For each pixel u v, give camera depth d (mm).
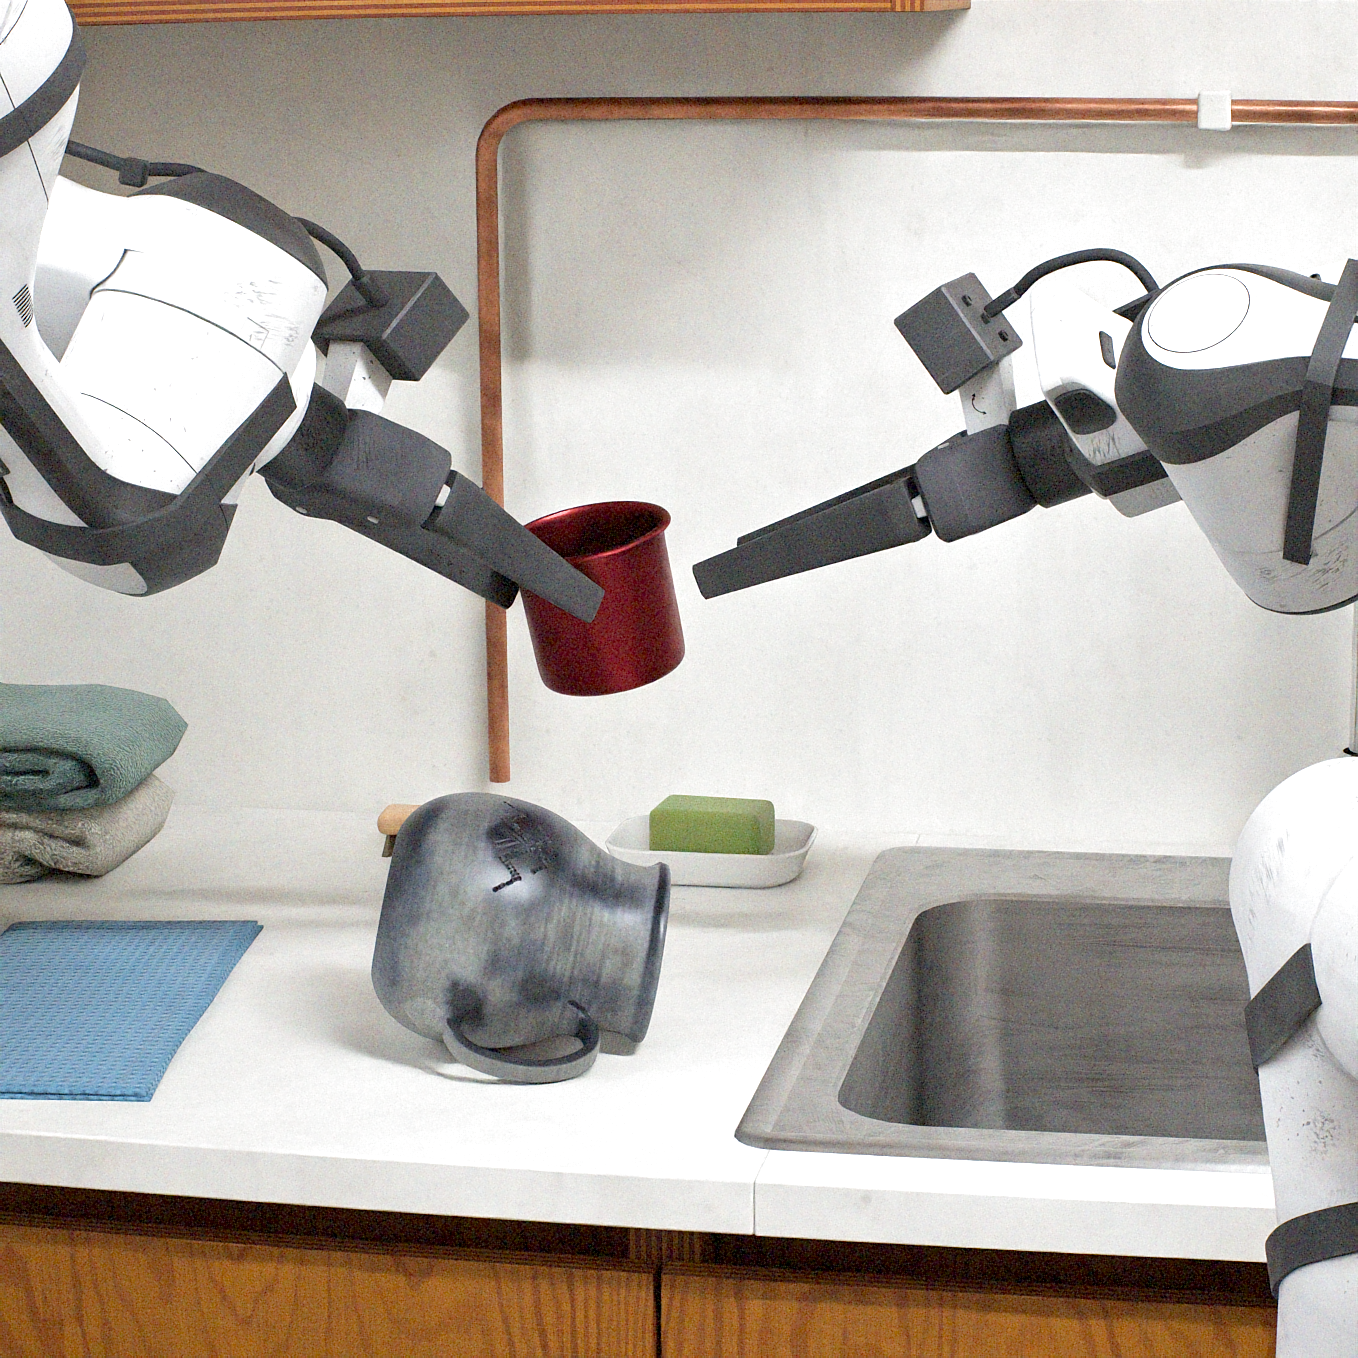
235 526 2104
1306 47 1910
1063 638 2017
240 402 1373
